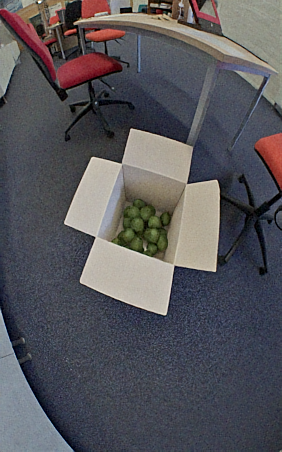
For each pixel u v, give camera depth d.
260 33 0.841
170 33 0.297
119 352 0.643
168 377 0.589
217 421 0.437
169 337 0.663
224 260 0.723
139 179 0.670
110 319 0.699
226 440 0.345
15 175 1.010
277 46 0.738
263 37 0.850
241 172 0.976
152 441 0.429
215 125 1.146
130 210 0.752
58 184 0.953
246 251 0.785
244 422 0.379
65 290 0.742
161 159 0.589
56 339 0.653
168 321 0.690
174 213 0.755
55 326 0.677
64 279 0.761
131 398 0.551
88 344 0.654
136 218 0.726
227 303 0.698
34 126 1.209
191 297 0.723
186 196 0.560
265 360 0.536
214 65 0.286
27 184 0.969
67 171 0.984
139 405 0.534
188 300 0.719
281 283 0.694
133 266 0.472
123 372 0.606
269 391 0.429
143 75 1.456
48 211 0.891
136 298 0.422
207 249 0.434
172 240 0.631
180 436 0.429
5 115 1.432
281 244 0.783
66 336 0.662
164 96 1.275
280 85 1.170
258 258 0.766
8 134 1.234
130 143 0.603
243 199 0.900
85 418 0.490
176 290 0.739
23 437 0.171
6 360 0.394
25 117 1.304
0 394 0.241
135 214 0.749
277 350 0.538
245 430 0.341
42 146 1.091
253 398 0.447
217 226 0.437
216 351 0.615
